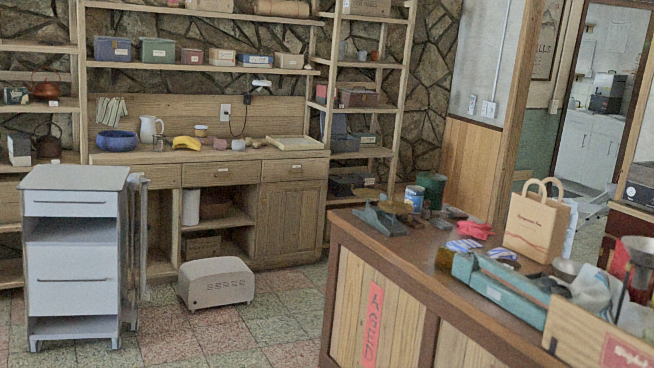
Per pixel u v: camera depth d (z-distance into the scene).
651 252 1.766
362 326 2.643
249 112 4.250
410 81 4.875
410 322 2.332
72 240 2.914
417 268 2.215
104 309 3.023
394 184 5.029
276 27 4.211
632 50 7.028
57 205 2.828
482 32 4.769
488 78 4.740
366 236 2.497
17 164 3.321
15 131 3.604
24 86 3.564
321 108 4.240
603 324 1.569
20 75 3.490
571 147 7.132
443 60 4.997
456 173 5.109
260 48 4.211
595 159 6.864
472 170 4.939
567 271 2.302
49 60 3.594
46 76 3.556
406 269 2.266
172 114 3.990
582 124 6.985
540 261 2.372
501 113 4.642
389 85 4.795
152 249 4.166
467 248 2.400
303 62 4.379
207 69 3.816
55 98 3.438
